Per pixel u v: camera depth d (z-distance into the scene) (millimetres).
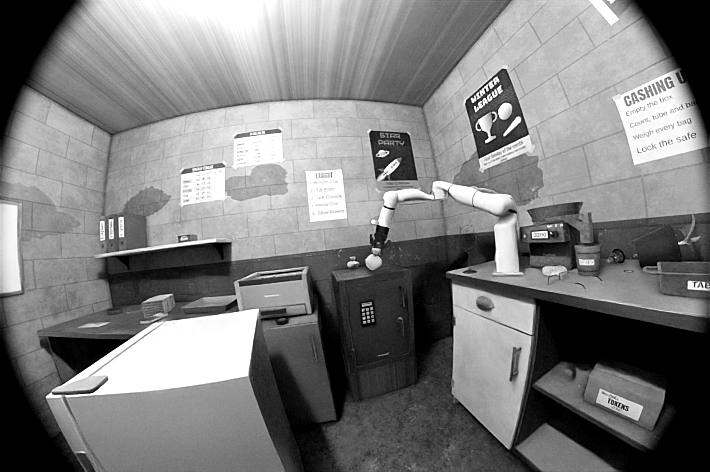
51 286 590
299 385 866
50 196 607
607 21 275
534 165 827
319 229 1508
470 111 1185
